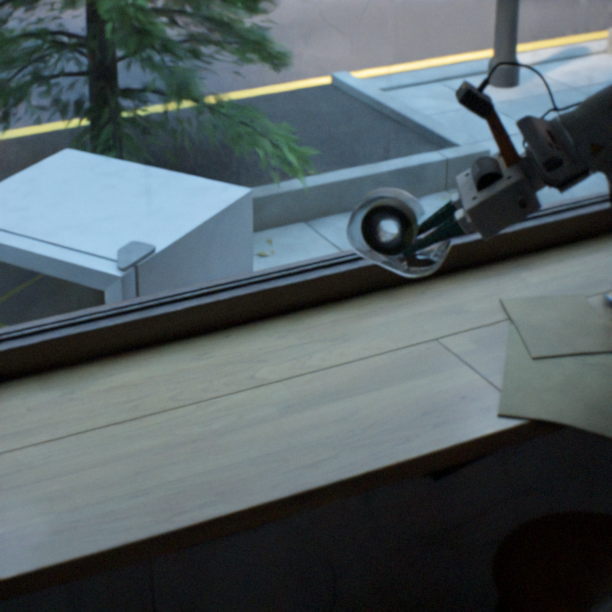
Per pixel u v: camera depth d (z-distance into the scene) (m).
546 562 1.929
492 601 2.377
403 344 2.057
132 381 1.975
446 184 4.744
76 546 1.608
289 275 2.175
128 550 1.615
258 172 4.737
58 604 1.947
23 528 1.644
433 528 2.233
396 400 1.904
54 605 1.945
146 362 2.027
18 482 1.737
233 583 2.081
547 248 2.367
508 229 2.320
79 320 2.034
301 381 1.962
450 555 2.278
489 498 2.267
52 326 2.018
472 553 2.302
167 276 2.391
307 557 2.130
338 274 2.186
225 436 1.830
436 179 4.716
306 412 1.882
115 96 4.291
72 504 1.689
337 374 1.978
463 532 2.270
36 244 2.389
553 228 2.358
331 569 2.164
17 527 1.646
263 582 2.109
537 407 1.864
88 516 1.665
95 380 1.980
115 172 2.707
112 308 2.070
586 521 2.017
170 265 2.392
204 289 2.131
